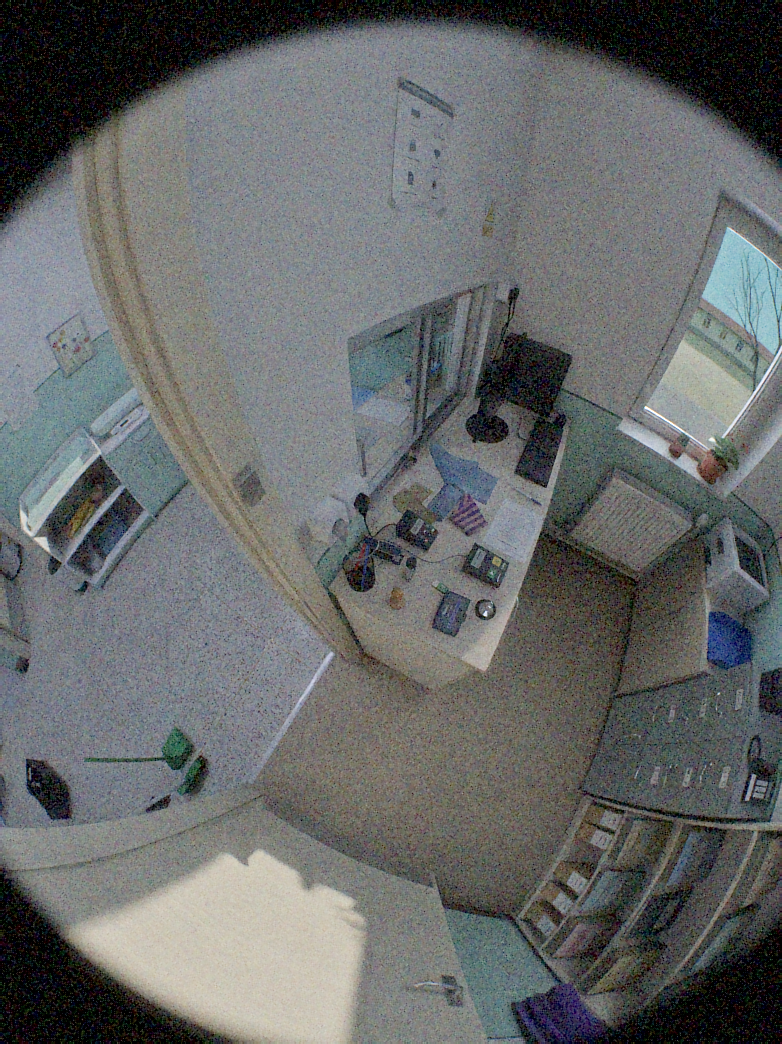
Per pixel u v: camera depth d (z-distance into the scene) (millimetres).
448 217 408
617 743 1184
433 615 802
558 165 409
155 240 97
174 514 2053
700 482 1100
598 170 353
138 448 1592
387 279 408
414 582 848
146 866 236
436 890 787
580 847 959
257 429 362
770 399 673
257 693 1465
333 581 835
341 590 823
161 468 1873
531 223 686
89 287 736
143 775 1030
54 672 1168
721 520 1100
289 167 132
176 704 1341
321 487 582
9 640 905
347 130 120
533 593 1893
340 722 1435
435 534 906
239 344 263
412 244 392
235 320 238
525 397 1285
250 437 345
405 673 1513
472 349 1129
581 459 1482
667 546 1394
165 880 236
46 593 1490
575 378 1165
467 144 248
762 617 850
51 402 966
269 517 457
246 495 365
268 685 1497
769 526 942
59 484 1061
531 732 1440
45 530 1172
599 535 1645
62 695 1102
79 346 970
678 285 572
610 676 1604
